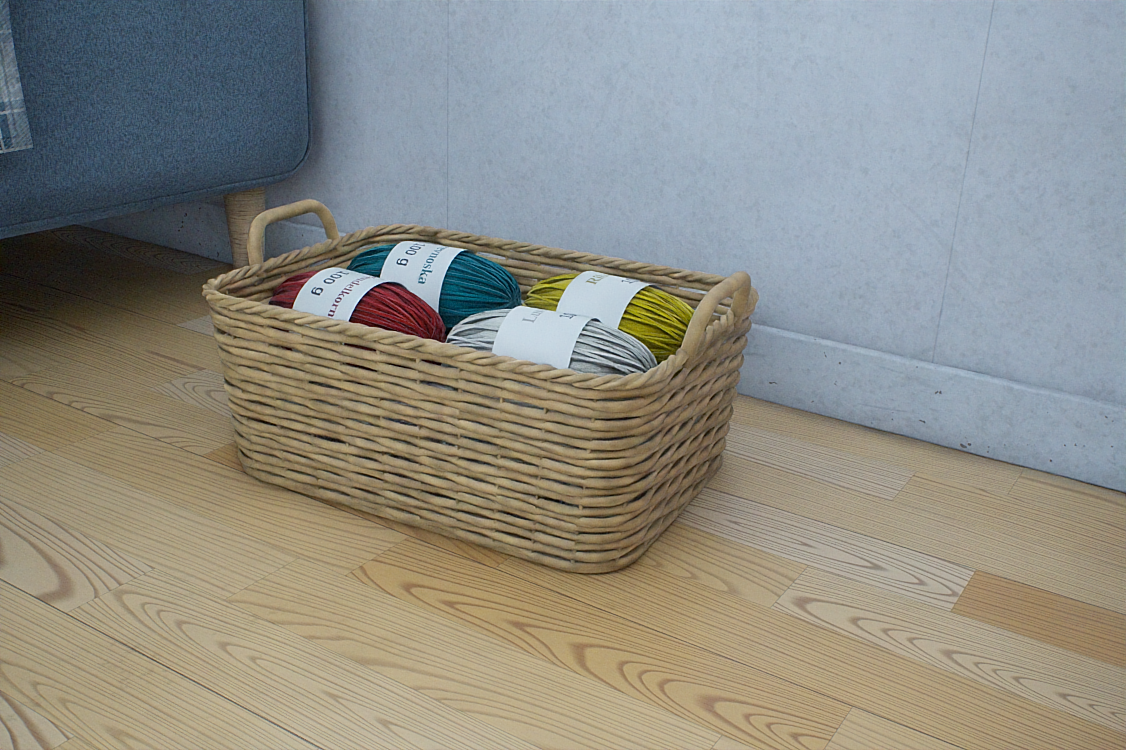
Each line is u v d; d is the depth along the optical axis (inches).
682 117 40.99
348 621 27.54
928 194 37.01
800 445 38.38
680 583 29.79
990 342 37.29
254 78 44.89
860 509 34.16
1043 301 36.01
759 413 40.87
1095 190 34.28
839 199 38.68
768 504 34.22
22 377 41.24
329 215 38.01
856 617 28.61
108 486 33.59
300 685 25.14
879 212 38.06
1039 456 37.01
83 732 23.41
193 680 25.16
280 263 35.86
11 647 26.03
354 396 31.10
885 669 26.59
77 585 28.55
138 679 25.11
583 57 42.49
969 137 35.81
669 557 31.03
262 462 33.76
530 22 43.31
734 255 41.43
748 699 25.32
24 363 42.53
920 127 36.54
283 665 25.80
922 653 27.26
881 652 27.23
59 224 40.39
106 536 30.87
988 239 36.39
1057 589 30.29
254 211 48.92
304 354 31.31
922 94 36.22
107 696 24.52
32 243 58.13
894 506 34.44
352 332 30.02
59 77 37.99
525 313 30.73
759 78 39.00
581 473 28.50
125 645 26.27
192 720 23.90
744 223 40.86
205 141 43.56
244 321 31.81
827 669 26.50
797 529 32.82
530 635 27.29
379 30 47.38
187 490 33.55
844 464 37.10
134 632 26.76
